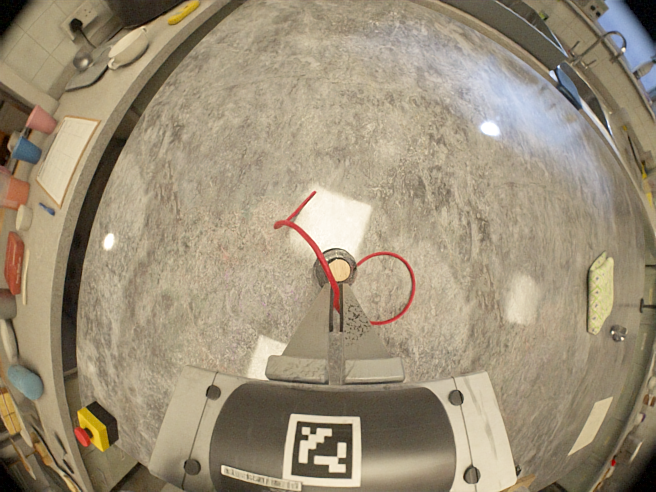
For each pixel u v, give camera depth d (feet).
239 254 0.808
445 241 0.836
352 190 0.844
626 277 0.881
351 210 0.836
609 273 0.745
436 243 0.834
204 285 0.792
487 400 0.182
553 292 0.832
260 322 0.786
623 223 0.940
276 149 0.853
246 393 0.180
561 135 0.960
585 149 0.977
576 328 0.815
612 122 1.187
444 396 0.200
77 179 0.828
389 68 0.923
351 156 0.858
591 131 1.028
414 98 0.905
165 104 0.872
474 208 0.855
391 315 0.802
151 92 1.180
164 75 1.199
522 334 0.805
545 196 0.887
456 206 0.853
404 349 0.790
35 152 0.753
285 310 0.793
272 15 0.967
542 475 0.670
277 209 0.828
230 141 0.853
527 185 0.885
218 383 0.223
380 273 0.816
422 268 0.822
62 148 0.831
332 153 0.857
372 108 0.888
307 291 0.802
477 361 0.789
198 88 0.884
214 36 0.938
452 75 0.942
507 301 0.819
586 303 0.834
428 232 0.837
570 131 0.980
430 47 0.967
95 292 0.762
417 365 0.784
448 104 0.912
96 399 0.687
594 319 0.755
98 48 0.940
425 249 0.830
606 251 0.886
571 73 1.303
